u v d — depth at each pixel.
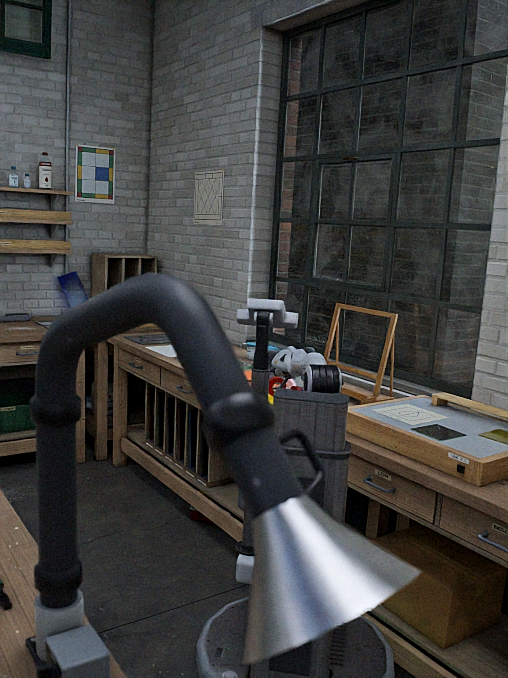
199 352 0.605
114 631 2.394
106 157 4.489
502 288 2.321
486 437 2.029
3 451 3.788
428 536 2.380
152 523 3.303
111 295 0.702
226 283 3.895
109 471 3.965
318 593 0.485
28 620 1.028
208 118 3.958
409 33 2.790
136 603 2.586
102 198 4.528
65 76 4.220
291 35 3.468
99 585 2.700
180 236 4.344
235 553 3.042
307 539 0.525
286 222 3.617
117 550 3.005
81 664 0.836
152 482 3.834
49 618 0.899
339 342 3.309
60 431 0.859
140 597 2.630
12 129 4.090
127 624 2.442
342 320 3.281
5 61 3.988
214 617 2.101
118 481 3.819
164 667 2.209
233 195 3.770
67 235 4.435
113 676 0.910
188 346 0.611
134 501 3.555
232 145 3.752
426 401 2.453
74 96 4.281
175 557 2.973
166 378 3.373
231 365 0.604
